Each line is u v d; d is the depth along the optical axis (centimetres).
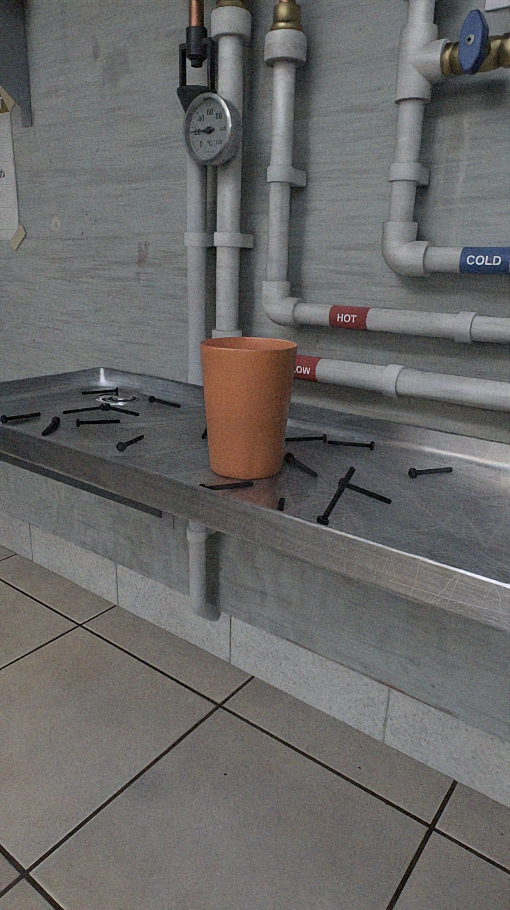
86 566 107.2
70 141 80.1
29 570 115.3
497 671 61.1
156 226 74.5
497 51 44.6
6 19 78.0
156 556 89.8
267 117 62.0
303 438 55.5
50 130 81.9
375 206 57.4
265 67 60.8
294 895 57.7
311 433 58.8
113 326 83.6
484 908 57.0
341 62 56.1
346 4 54.6
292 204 62.6
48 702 81.6
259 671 86.6
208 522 38.3
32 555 118.0
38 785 68.8
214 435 45.6
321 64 57.3
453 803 68.0
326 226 60.9
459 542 36.6
